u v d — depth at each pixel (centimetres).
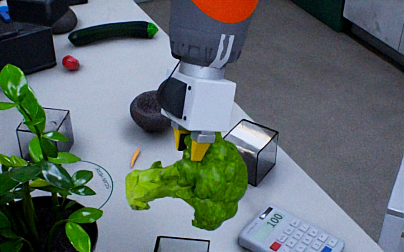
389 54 297.4
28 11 88.6
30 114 77.2
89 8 172.0
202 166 84.1
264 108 263.0
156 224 105.3
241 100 267.8
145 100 126.0
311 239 99.8
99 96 136.7
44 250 85.0
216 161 84.3
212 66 80.7
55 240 86.6
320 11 325.8
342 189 222.2
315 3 327.9
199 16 77.2
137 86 140.0
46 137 79.1
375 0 285.6
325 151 239.6
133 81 141.7
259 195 111.1
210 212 84.1
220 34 77.9
